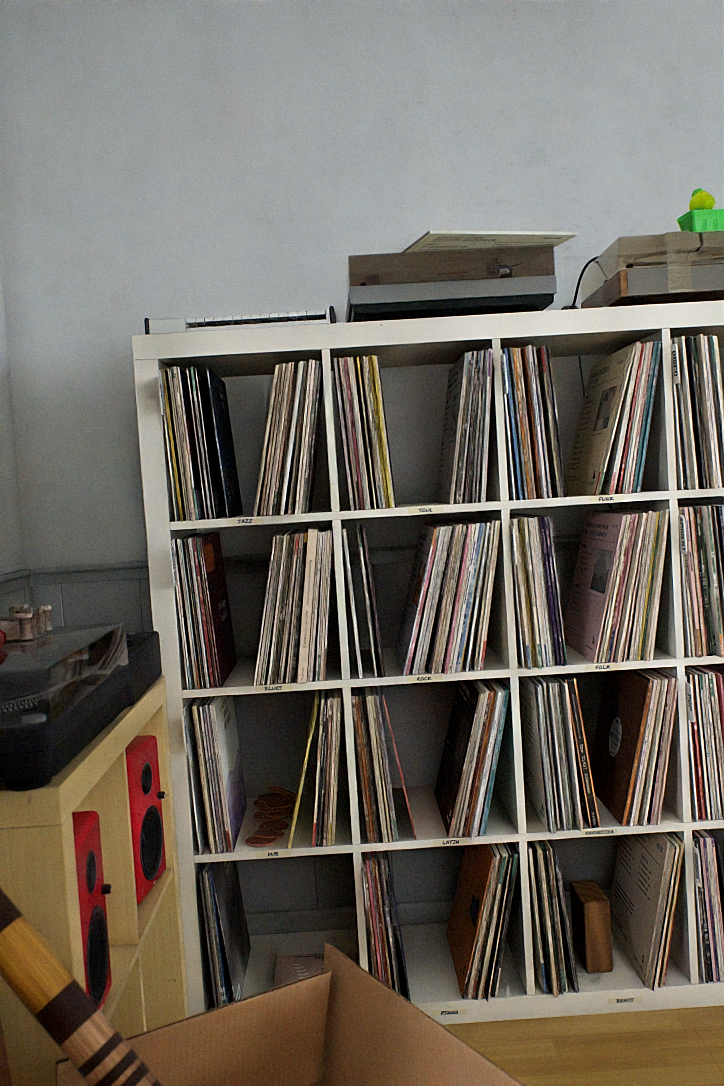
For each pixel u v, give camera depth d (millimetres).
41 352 2549
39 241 2534
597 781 2355
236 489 2318
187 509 2082
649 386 2088
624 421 2068
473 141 2538
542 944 2180
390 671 2168
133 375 2556
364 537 2085
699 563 2106
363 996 1270
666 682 2106
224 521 2083
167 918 2062
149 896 1911
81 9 2505
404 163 2538
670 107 2541
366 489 2091
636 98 2539
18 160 2522
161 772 2046
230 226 2539
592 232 2555
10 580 2398
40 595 2568
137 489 2571
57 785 1303
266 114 2526
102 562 2580
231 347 2061
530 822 2195
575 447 2368
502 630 2176
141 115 2521
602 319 2070
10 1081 1280
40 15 2504
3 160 2521
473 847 2353
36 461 2563
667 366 2082
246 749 2598
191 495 2064
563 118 2538
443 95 2530
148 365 2061
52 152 2522
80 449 2563
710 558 2084
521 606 2086
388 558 2574
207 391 2209
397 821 2256
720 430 2093
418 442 2576
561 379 2574
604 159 2545
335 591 2580
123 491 2571
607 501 2094
